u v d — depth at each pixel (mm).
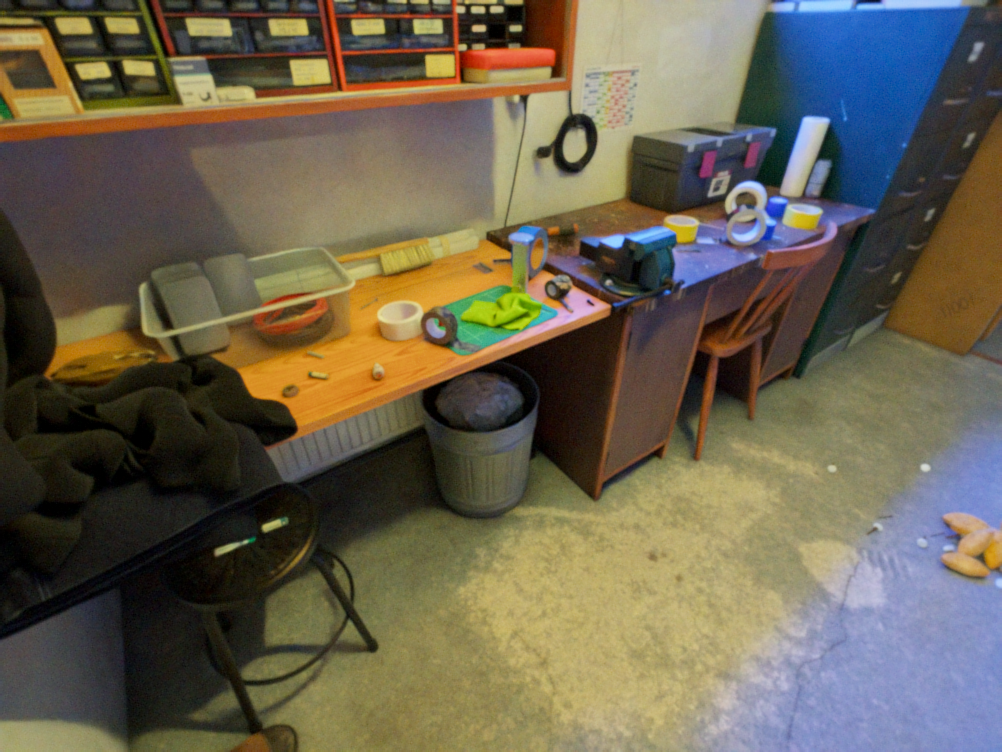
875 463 1738
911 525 1522
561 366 1496
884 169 1642
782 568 1405
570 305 1188
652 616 1294
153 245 1071
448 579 1386
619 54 1528
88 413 726
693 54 1706
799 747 1057
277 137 1106
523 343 1068
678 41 1639
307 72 879
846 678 1168
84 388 758
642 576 1388
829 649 1222
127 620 1297
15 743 747
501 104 1382
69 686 945
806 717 1103
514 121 1432
